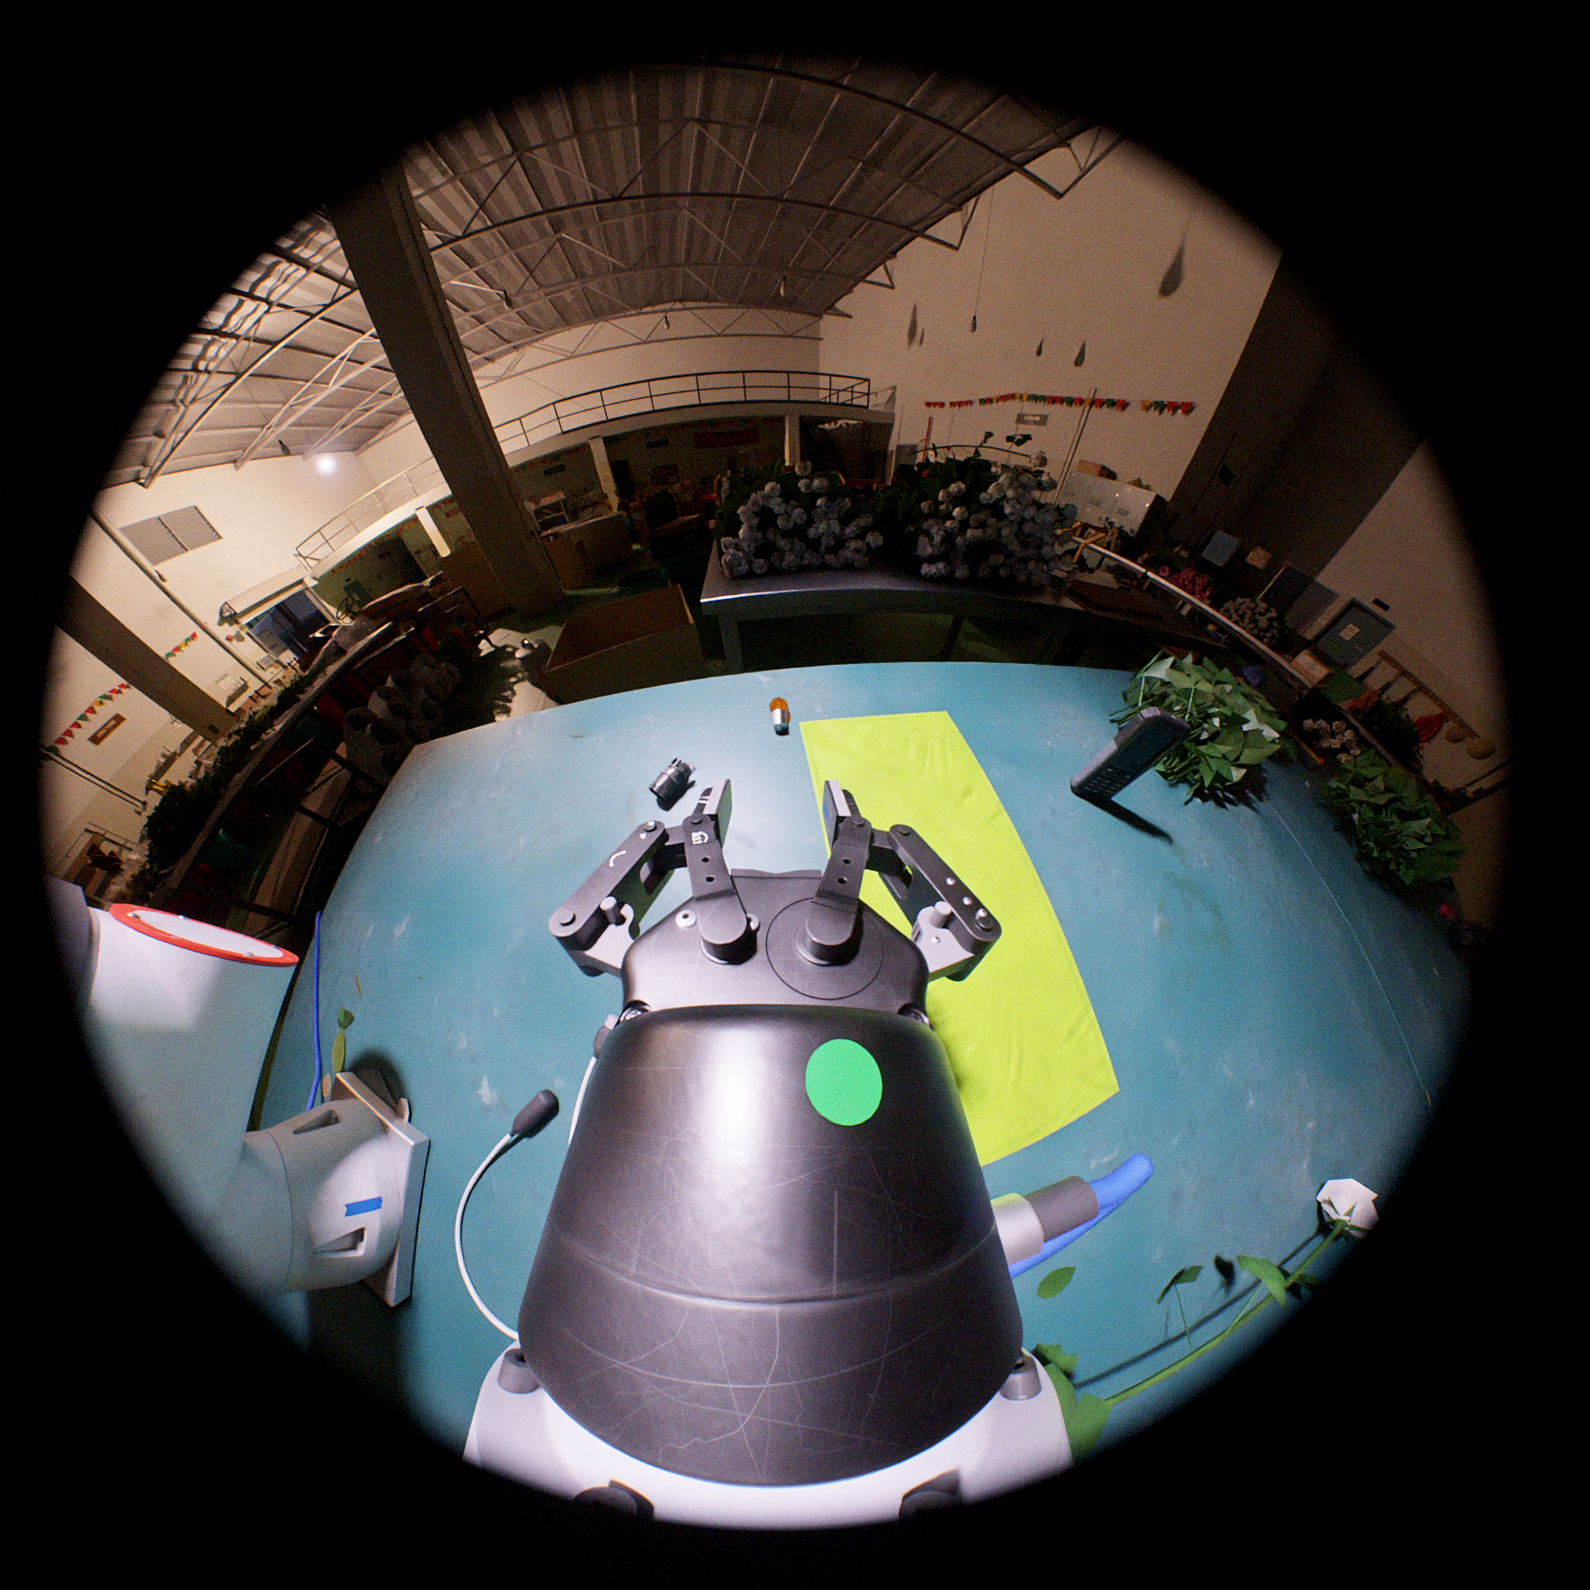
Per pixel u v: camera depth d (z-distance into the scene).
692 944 0.071
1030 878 0.222
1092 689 0.387
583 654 1.332
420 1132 0.099
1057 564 0.578
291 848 0.869
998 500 0.493
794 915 0.080
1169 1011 0.132
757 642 1.938
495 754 0.348
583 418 7.544
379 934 0.194
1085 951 0.179
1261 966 0.119
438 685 1.463
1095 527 1.238
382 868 0.242
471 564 2.731
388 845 0.263
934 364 4.180
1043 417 3.061
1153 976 0.153
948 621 2.136
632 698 0.391
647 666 1.051
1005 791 0.277
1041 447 3.469
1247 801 0.233
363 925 0.197
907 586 0.566
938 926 0.081
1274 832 0.195
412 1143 0.087
